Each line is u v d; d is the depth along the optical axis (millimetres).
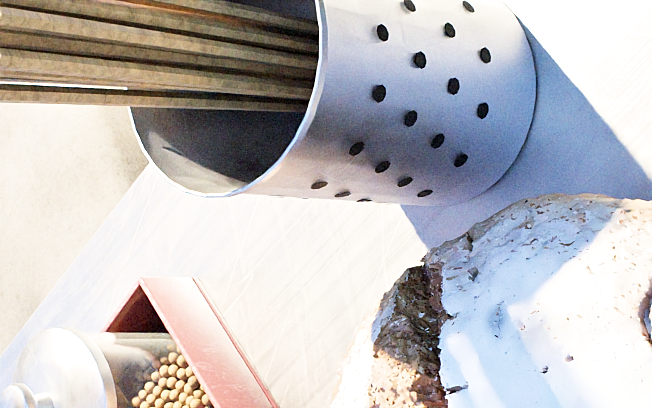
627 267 448
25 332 764
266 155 550
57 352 607
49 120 1422
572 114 534
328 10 456
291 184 486
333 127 468
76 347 601
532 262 467
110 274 715
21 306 1444
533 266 465
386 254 595
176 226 682
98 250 721
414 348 503
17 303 1448
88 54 440
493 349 462
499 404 456
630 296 443
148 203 696
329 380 616
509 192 554
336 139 472
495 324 465
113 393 593
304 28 502
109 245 716
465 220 568
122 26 437
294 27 499
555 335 450
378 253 598
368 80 470
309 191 500
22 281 1443
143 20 449
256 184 469
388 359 505
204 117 535
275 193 495
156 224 692
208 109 538
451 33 505
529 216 482
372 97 474
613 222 461
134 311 661
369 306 601
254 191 486
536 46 545
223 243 660
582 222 467
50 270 1414
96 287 722
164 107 476
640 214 463
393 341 506
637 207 467
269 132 559
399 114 487
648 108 512
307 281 625
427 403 495
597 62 527
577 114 533
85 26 424
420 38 491
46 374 609
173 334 630
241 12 479
